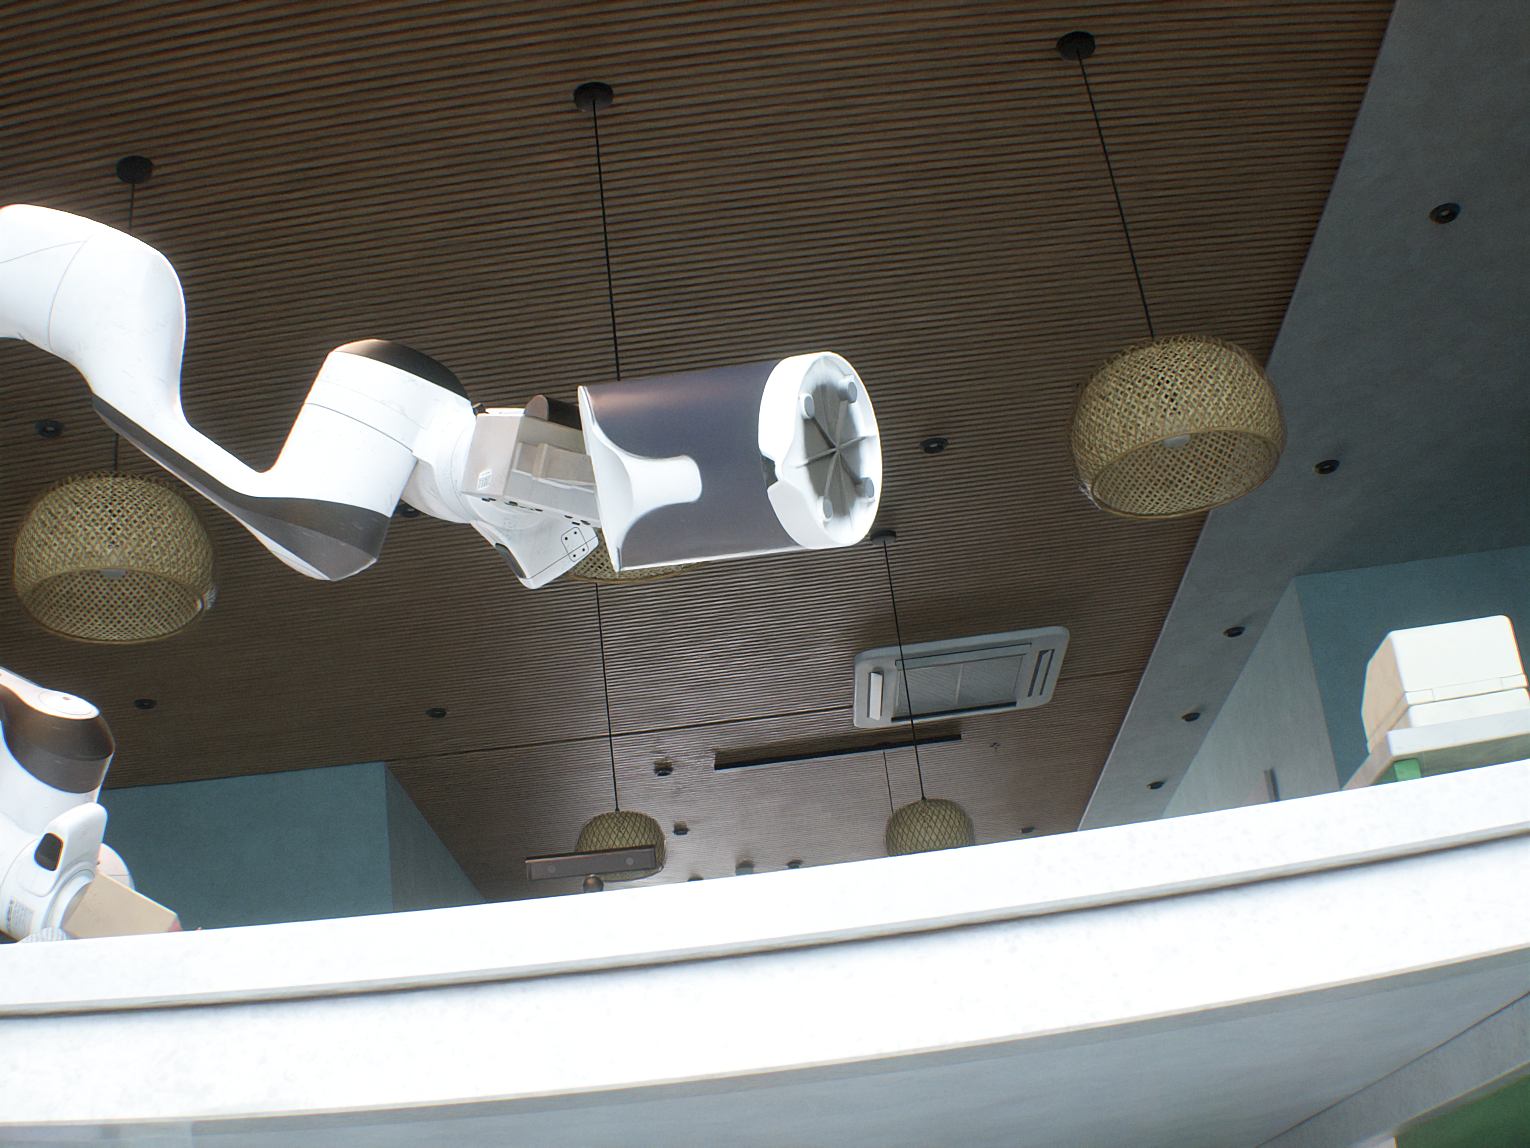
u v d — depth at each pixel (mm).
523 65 4436
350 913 8609
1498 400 6508
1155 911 568
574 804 9804
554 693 8298
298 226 4929
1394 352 6097
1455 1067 1073
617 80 4535
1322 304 5758
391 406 1378
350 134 4601
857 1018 560
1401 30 4489
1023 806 10820
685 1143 1005
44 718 1493
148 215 4783
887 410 6261
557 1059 559
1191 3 4457
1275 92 4826
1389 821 565
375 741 8624
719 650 8048
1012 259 5486
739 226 5187
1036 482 6891
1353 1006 867
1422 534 7592
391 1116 571
